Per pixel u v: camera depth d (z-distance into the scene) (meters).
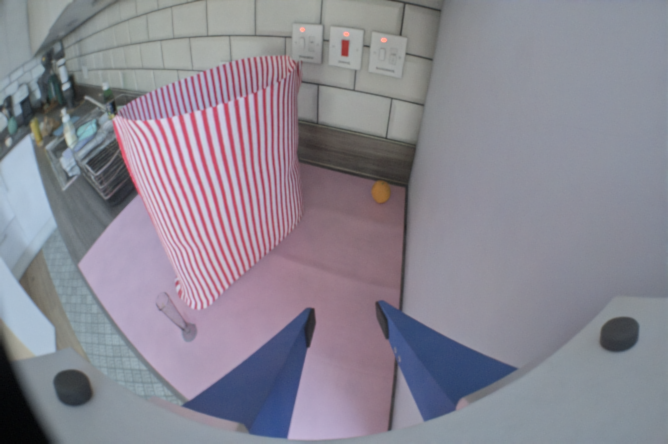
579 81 0.065
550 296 0.065
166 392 0.565
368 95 0.583
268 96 0.258
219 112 0.206
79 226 0.276
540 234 0.081
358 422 0.225
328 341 0.316
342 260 0.443
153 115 0.251
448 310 0.168
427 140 0.441
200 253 0.270
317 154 0.672
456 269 0.174
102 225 0.320
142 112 0.226
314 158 0.680
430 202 0.325
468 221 0.170
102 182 0.409
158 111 0.261
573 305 0.051
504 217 0.116
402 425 0.186
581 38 0.062
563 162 0.073
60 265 0.578
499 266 0.110
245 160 0.264
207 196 0.236
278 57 0.379
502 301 0.098
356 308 0.369
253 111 0.243
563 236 0.066
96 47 0.636
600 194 0.051
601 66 0.052
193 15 0.534
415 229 0.411
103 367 0.418
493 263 0.117
